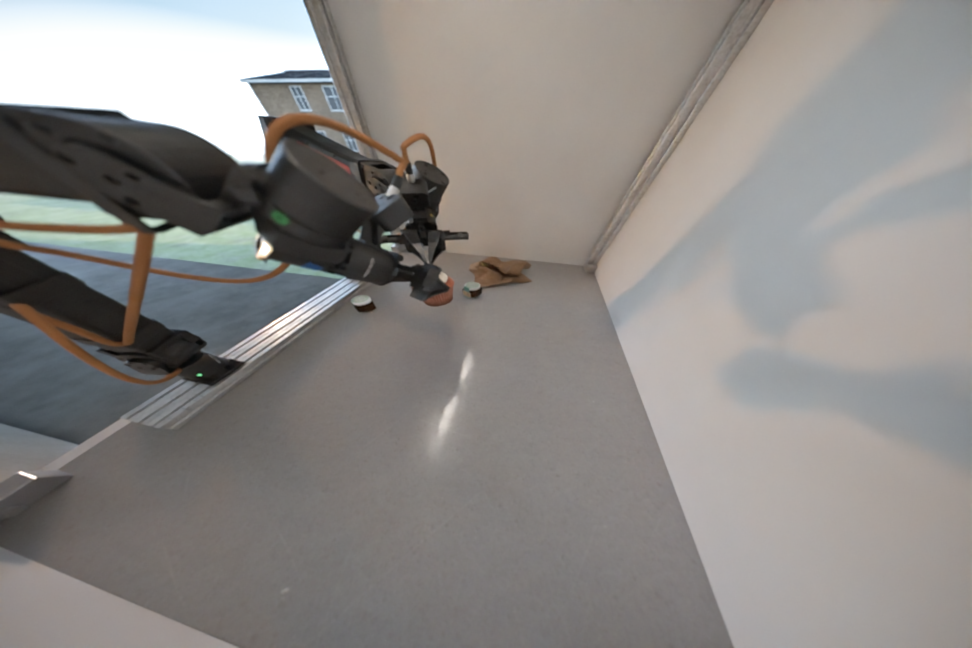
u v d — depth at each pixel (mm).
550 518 281
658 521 281
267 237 151
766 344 245
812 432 195
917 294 162
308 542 259
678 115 478
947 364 145
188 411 362
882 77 209
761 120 320
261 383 428
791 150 271
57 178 119
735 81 389
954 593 126
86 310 237
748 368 257
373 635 211
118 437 344
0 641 171
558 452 342
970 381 136
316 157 137
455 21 447
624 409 402
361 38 492
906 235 173
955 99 167
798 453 200
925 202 168
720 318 305
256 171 131
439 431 363
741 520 228
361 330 557
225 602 224
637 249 575
